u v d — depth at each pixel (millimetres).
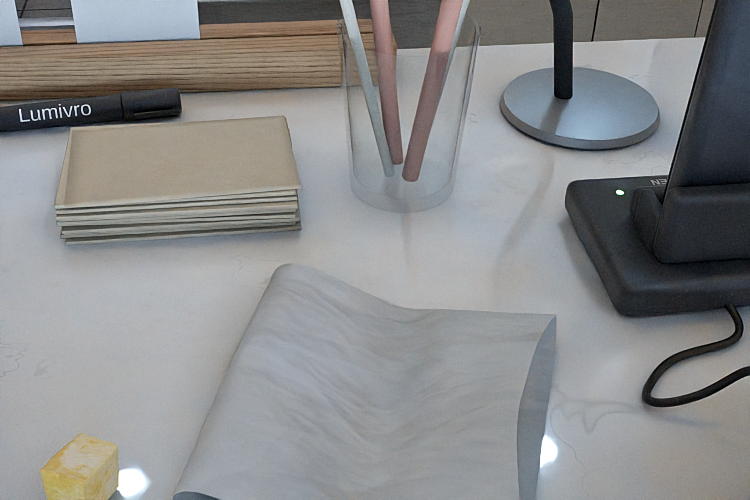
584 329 485
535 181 591
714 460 420
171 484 404
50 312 488
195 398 443
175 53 651
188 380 452
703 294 484
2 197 566
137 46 657
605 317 493
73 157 554
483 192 580
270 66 665
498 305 499
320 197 573
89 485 378
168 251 529
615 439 428
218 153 560
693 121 462
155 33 665
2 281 506
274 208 530
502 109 653
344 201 570
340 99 667
